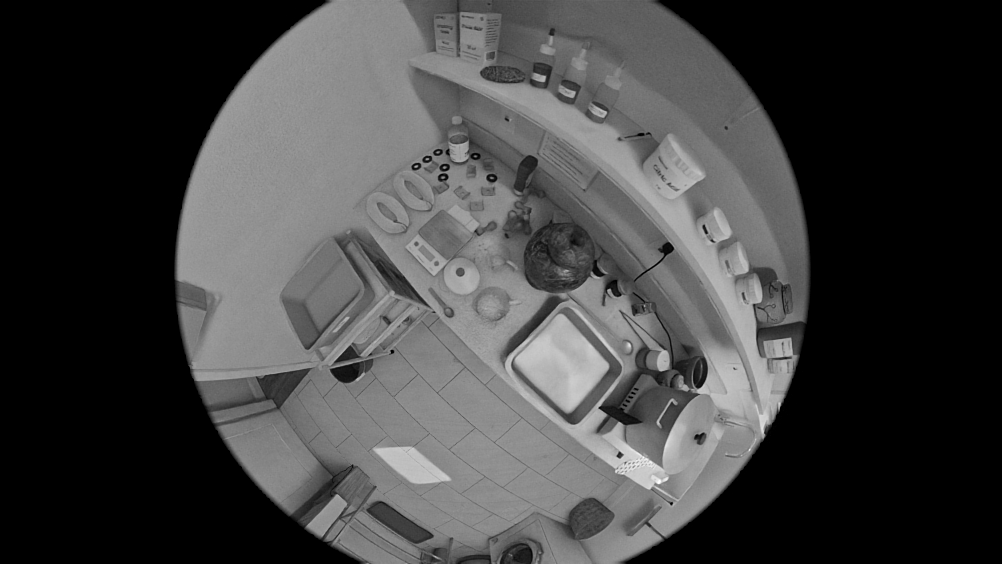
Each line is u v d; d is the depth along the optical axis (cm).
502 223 73.9
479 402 136.8
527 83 34.1
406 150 74.0
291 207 48.8
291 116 29.1
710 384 59.2
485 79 33.5
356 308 66.8
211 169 16.1
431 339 146.8
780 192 13.3
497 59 37.8
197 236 19.3
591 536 75.4
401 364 139.7
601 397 54.2
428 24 32.8
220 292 34.3
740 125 14.7
